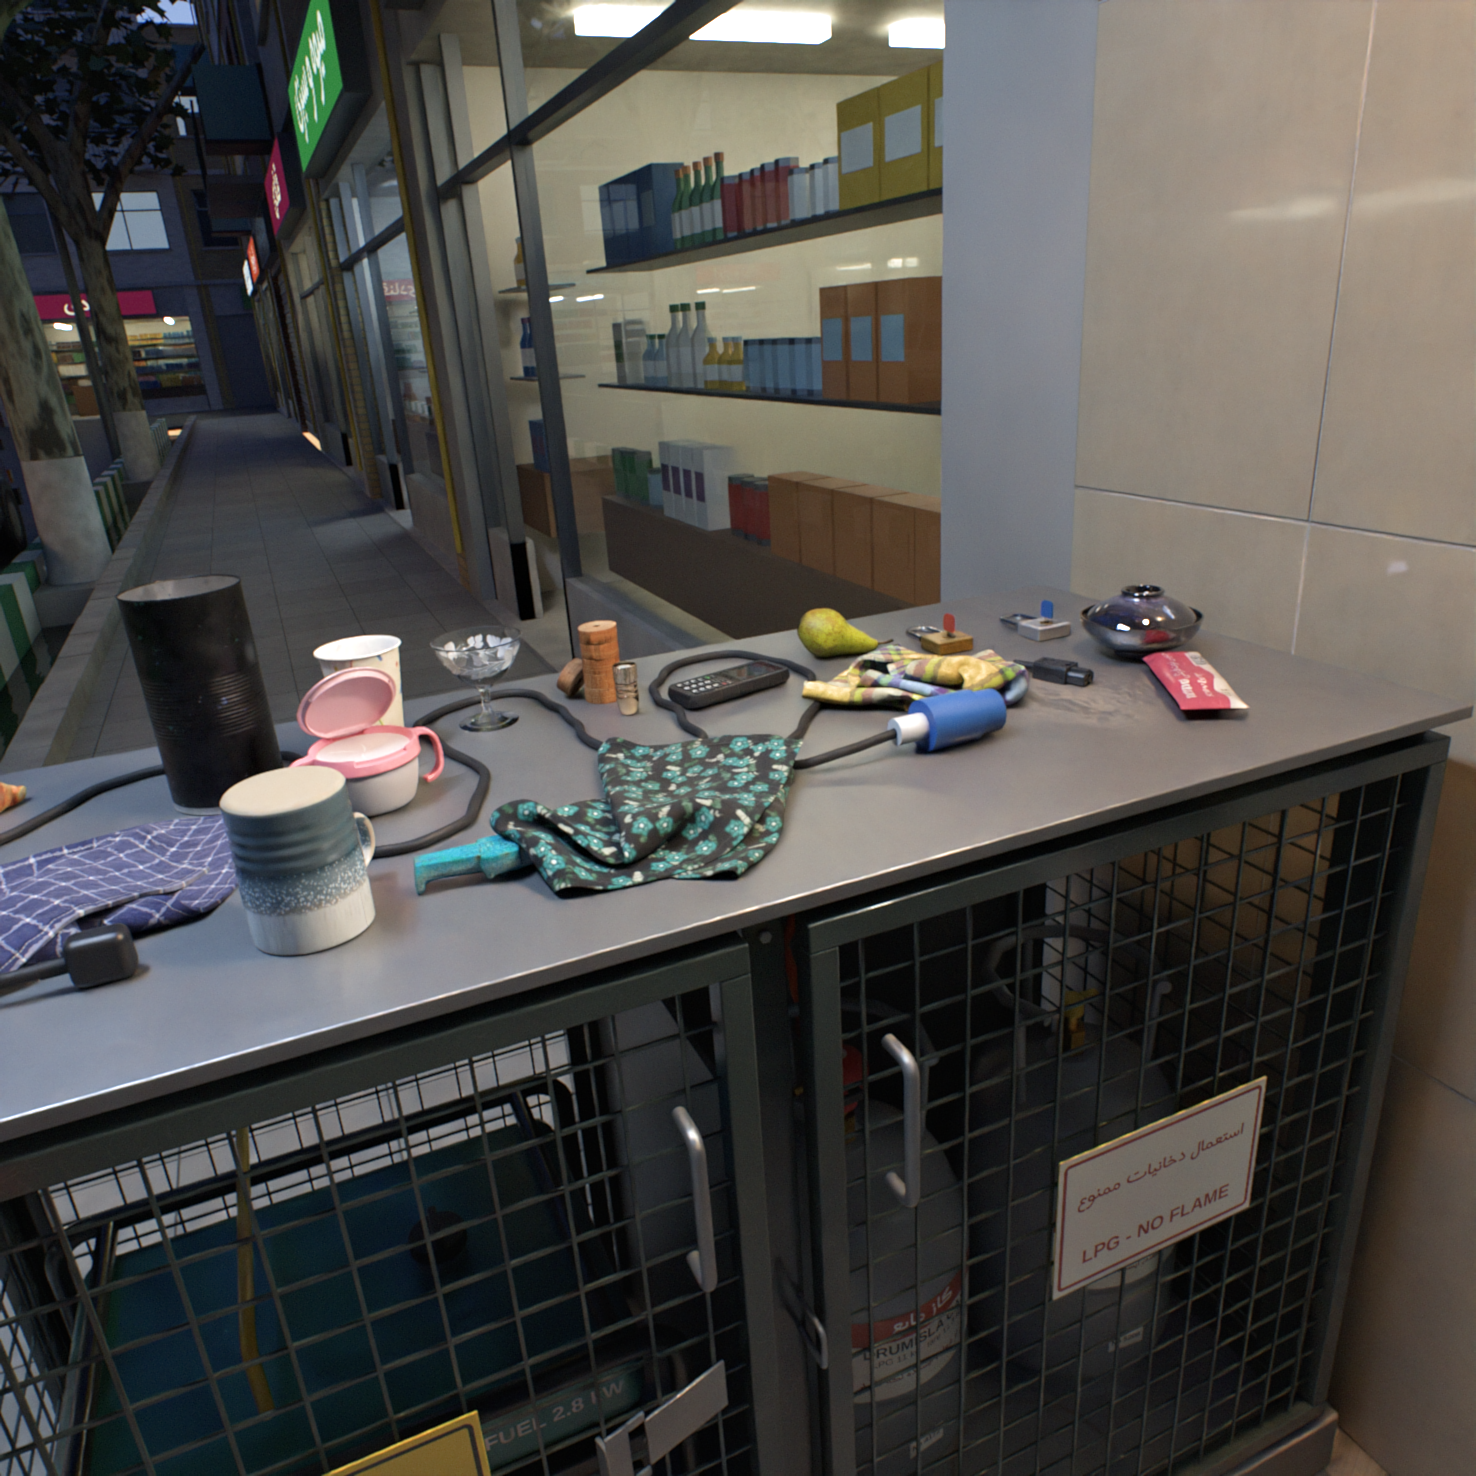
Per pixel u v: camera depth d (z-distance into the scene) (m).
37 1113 0.612
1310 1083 1.267
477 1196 1.237
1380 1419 1.422
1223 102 1.240
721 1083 0.831
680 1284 1.325
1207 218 1.291
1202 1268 1.686
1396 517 1.152
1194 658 1.153
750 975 0.793
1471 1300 1.262
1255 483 1.305
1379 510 1.167
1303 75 1.146
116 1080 0.632
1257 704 1.086
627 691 1.158
